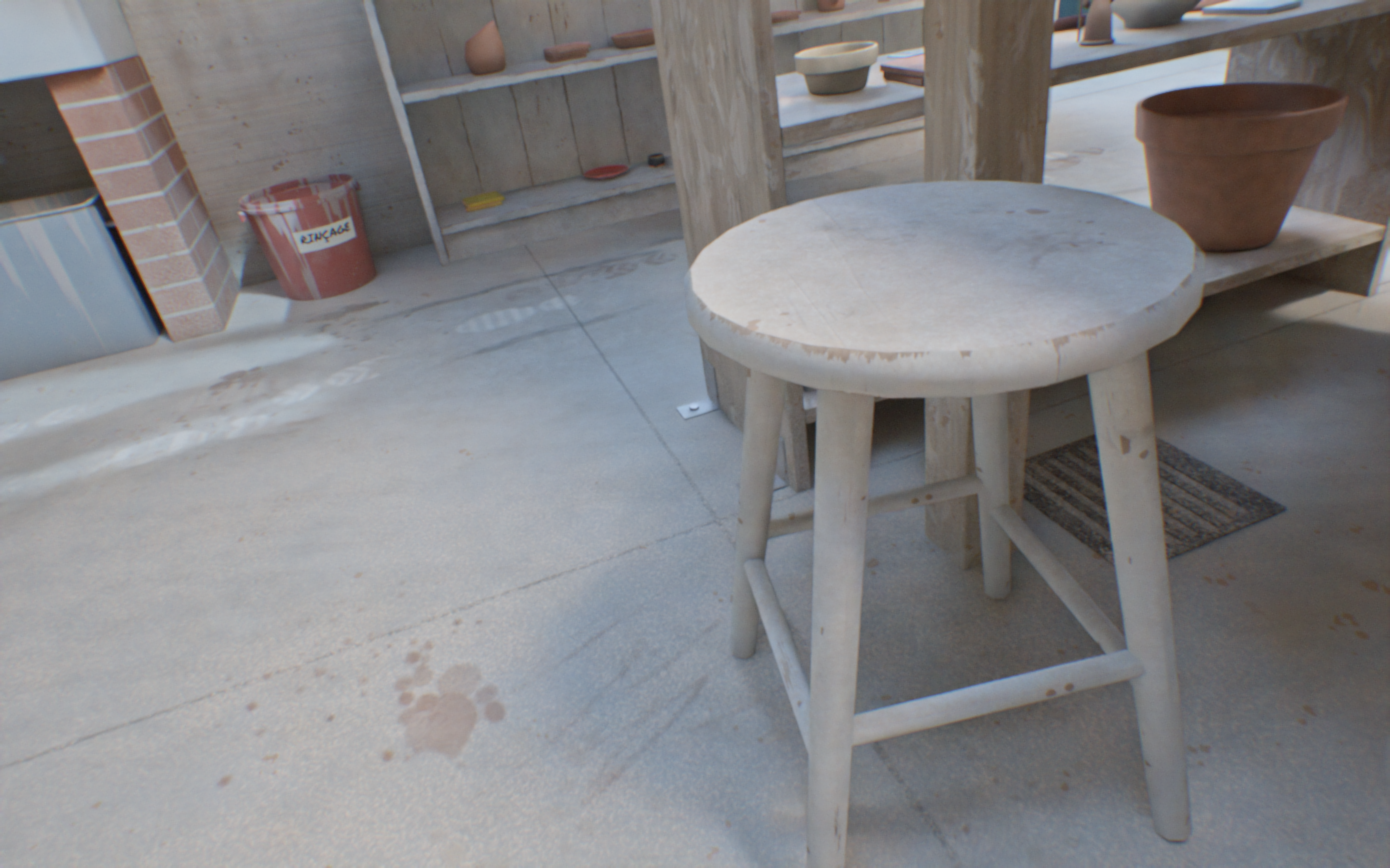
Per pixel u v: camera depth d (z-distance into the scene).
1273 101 1.299
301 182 2.107
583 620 0.917
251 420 1.475
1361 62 1.241
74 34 1.574
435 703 0.840
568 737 0.781
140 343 1.879
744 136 0.895
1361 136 1.270
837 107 0.904
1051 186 0.598
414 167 2.000
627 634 0.889
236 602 1.026
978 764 0.701
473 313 1.797
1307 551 0.865
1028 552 0.720
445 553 1.057
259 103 2.040
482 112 2.218
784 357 0.431
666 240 2.067
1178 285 0.428
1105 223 0.519
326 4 2.005
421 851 0.698
